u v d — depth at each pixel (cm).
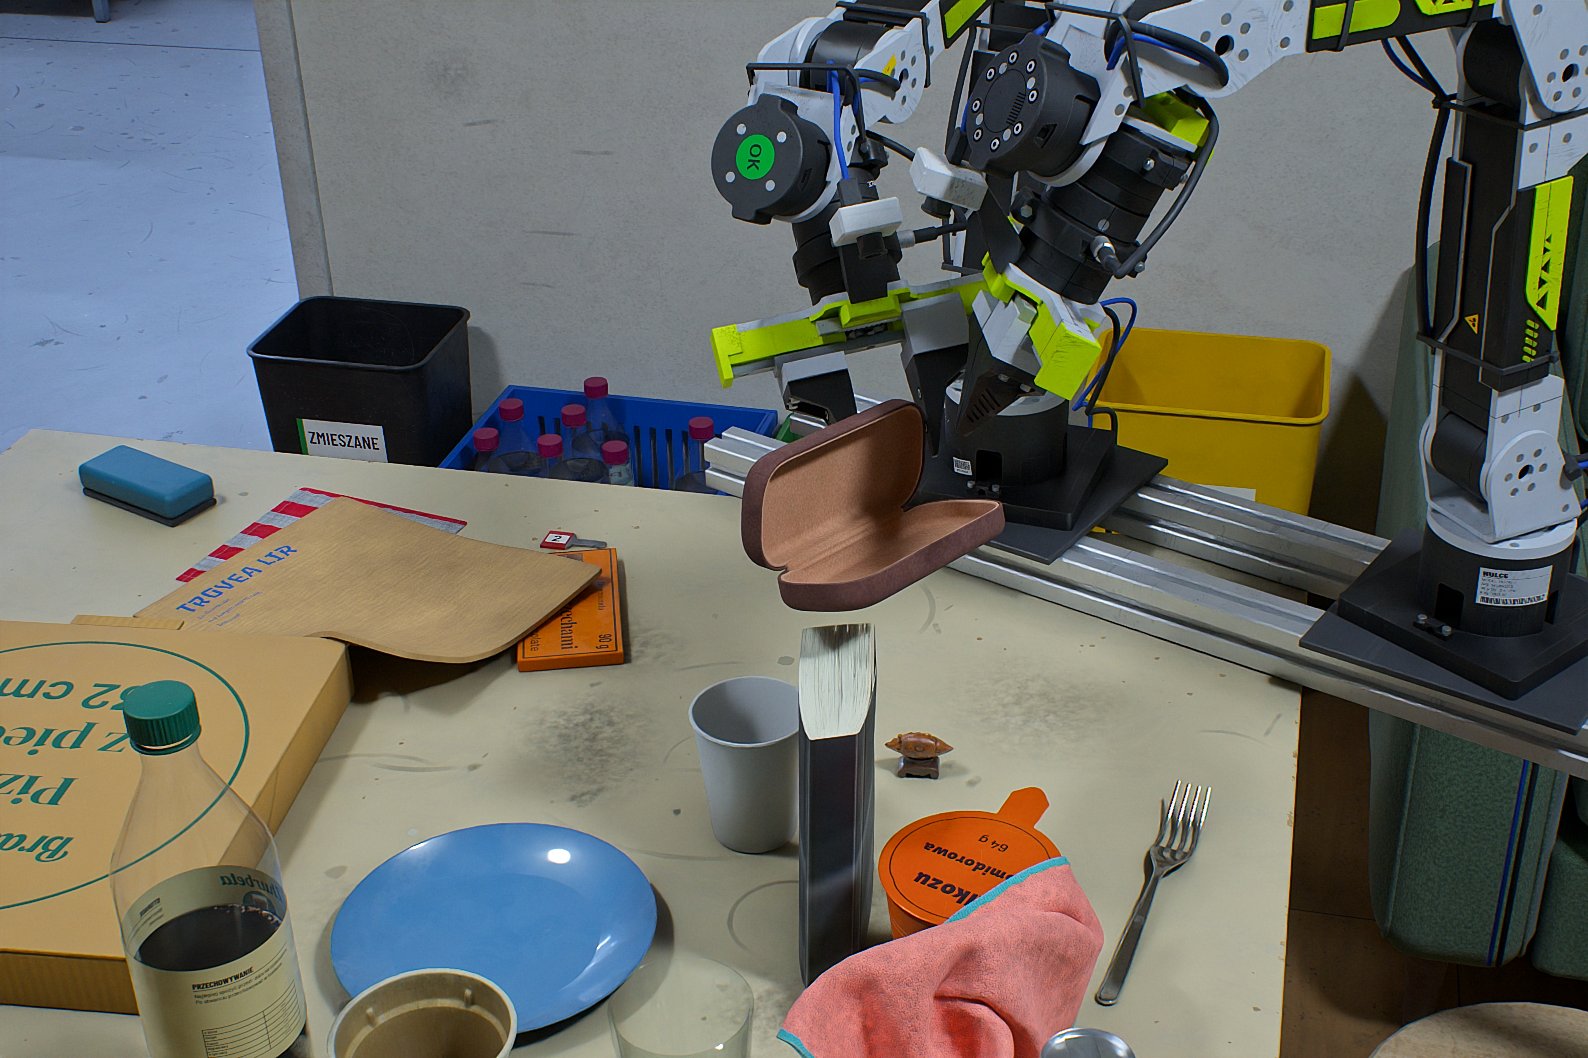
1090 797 133.4
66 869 122.7
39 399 360.1
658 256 284.1
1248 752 137.2
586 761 138.1
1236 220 262.1
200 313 390.9
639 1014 117.1
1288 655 144.1
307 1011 118.0
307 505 169.7
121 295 399.3
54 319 390.1
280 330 287.3
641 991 118.7
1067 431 158.6
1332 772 258.0
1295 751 137.2
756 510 114.3
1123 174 109.3
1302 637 140.5
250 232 426.5
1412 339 235.5
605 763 137.9
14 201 445.6
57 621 155.2
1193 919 122.9
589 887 125.7
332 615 153.8
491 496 170.5
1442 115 123.9
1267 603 145.5
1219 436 248.7
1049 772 135.8
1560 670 136.0
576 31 270.9
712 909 124.8
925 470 159.5
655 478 302.0
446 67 277.9
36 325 387.9
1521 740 135.1
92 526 167.7
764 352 124.9
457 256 291.7
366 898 124.3
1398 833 200.0
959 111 263.8
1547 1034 153.2
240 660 141.9
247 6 575.0
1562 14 116.0
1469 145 124.4
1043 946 106.6
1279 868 126.8
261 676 140.1
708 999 118.0
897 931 110.9
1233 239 263.4
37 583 160.1
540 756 138.8
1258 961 119.6
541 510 168.2
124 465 170.8
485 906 124.9
